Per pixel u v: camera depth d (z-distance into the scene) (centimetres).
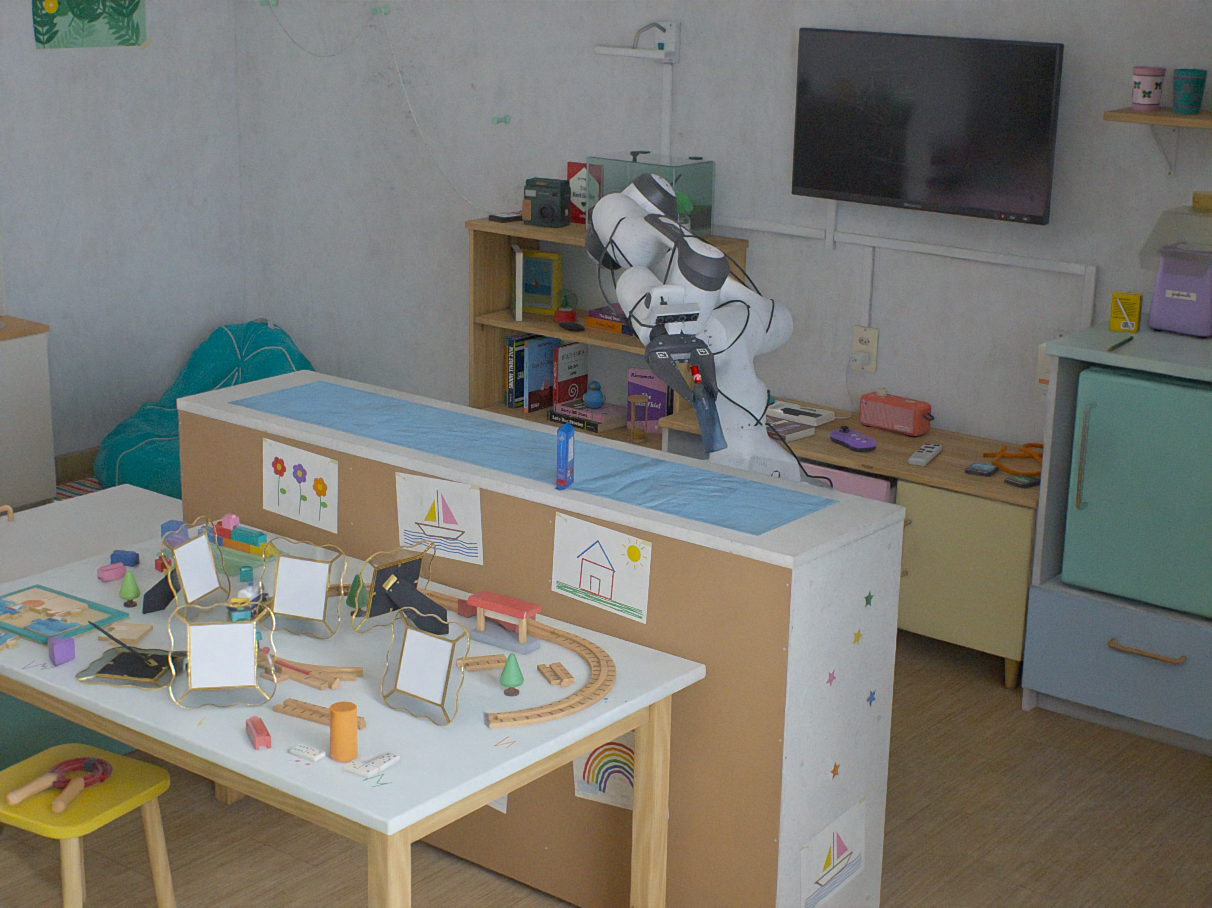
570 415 551.0
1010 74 459.8
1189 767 424.7
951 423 502.9
